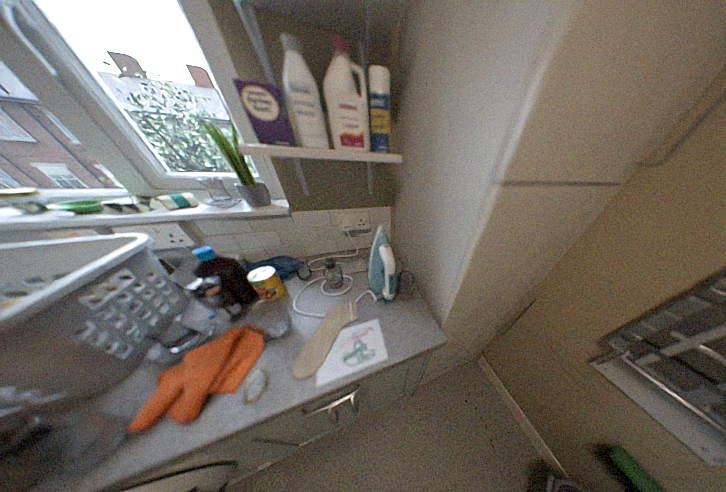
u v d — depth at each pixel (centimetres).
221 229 57.7
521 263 45.9
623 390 52.0
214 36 42.9
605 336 54.7
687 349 39.0
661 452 47.7
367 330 46.8
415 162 50.1
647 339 44.3
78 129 43.4
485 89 24.5
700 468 42.1
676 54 22.9
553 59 17.2
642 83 23.7
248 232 61.5
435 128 37.7
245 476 70.9
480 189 28.5
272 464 76.9
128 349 35.6
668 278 41.8
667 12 18.9
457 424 92.5
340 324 47.5
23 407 27.0
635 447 52.5
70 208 42.9
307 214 65.5
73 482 23.8
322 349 41.3
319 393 34.2
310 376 36.6
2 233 41.1
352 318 49.4
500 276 45.7
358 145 47.6
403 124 53.5
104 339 31.4
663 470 47.9
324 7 35.2
